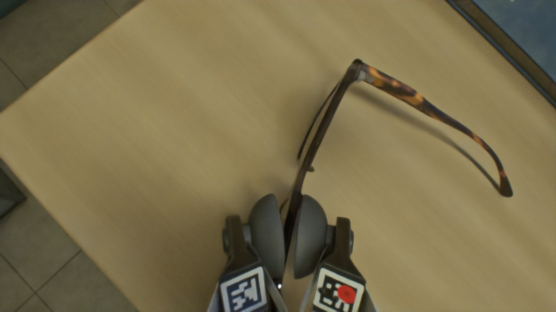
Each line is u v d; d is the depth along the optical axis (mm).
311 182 237
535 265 249
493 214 251
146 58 236
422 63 264
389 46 263
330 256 157
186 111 233
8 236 881
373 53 260
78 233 212
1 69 950
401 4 271
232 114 237
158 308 210
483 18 267
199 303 214
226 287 147
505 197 254
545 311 244
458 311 235
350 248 177
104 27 1011
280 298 147
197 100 236
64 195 214
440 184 249
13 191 854
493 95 268
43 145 217
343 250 160
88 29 1003
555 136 270
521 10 264
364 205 239
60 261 889
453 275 239
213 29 246
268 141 238
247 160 233
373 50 260
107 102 227
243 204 228
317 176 238
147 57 236
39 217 900
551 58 260
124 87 231
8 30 971
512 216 253
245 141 235
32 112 220
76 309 874
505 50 273
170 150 228
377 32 263
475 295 239
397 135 251
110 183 219
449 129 258
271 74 246
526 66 270
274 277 177
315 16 259
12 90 945
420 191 246
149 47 238
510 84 272
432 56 266
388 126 251
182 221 221
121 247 214
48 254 888
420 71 263
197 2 248
